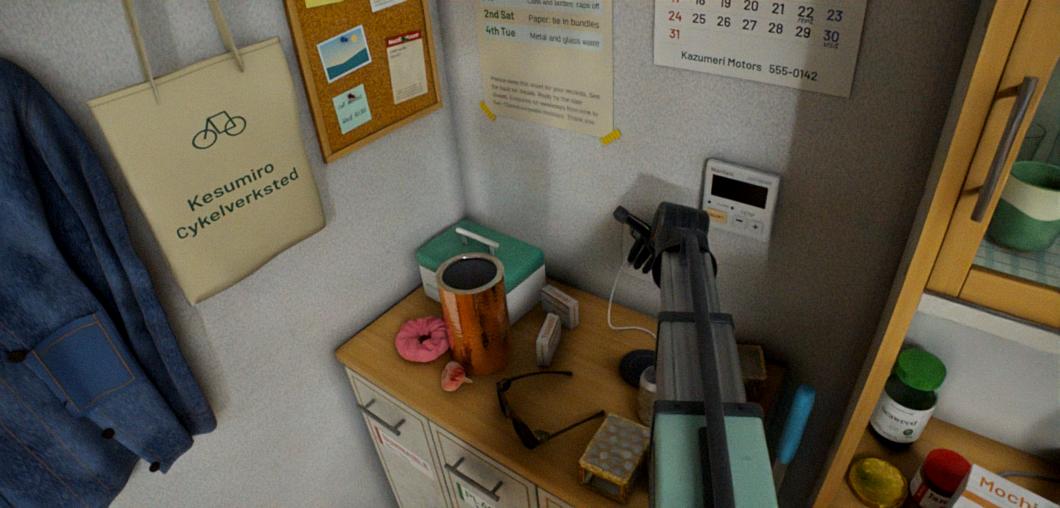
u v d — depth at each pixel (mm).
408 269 1280
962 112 417
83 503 744
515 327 1171
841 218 836
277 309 1022
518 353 1109
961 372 808
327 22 921
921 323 814
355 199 1100
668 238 747
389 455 1269
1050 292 442
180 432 841
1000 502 595
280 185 871
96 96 682
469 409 1002
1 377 622
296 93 927
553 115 1078
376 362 1112
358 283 1169
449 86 1209
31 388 655
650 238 841
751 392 977
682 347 564
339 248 1103
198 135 750
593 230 1165
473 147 1258
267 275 985
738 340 1075
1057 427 754
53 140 607
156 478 900
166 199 738
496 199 1297
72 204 637
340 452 1263
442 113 1223
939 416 865
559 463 897
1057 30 362
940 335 803
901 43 671
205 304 899
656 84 919
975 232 459
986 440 824
